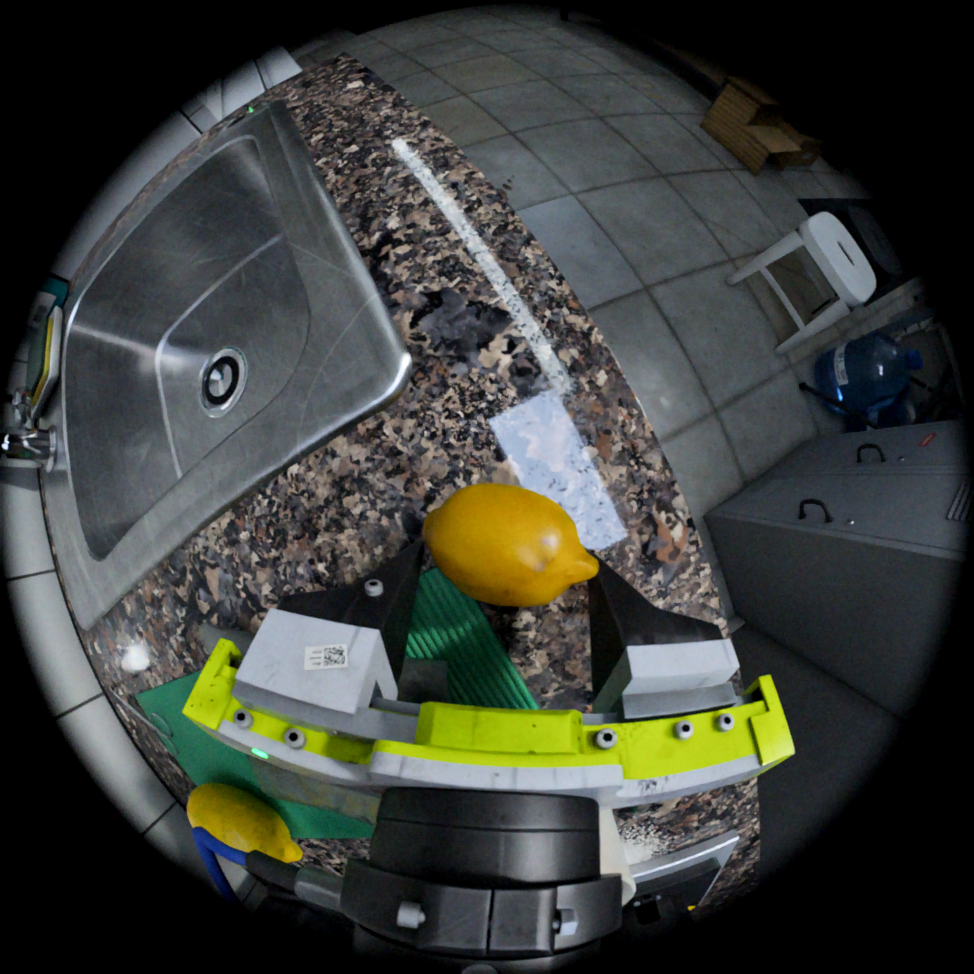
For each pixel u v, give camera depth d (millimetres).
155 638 193
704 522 1026
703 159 978
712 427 1018
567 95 1001
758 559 774
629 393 173
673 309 1015
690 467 1025
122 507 262
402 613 126
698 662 89
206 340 362
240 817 145
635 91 977
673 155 988
